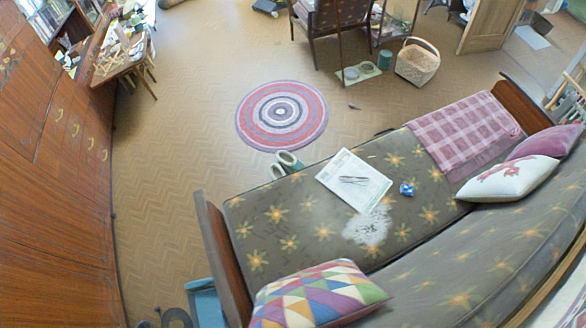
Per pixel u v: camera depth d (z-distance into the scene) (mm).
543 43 2265
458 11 2321
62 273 846
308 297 606
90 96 1646
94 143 1557
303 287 657
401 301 568
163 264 1384
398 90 1905
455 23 2420
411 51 1987
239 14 2745
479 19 1719
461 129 1178
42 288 683
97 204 1371
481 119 1200
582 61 1234
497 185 752
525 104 1103
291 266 947
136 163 1782
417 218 984
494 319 363
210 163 1716
